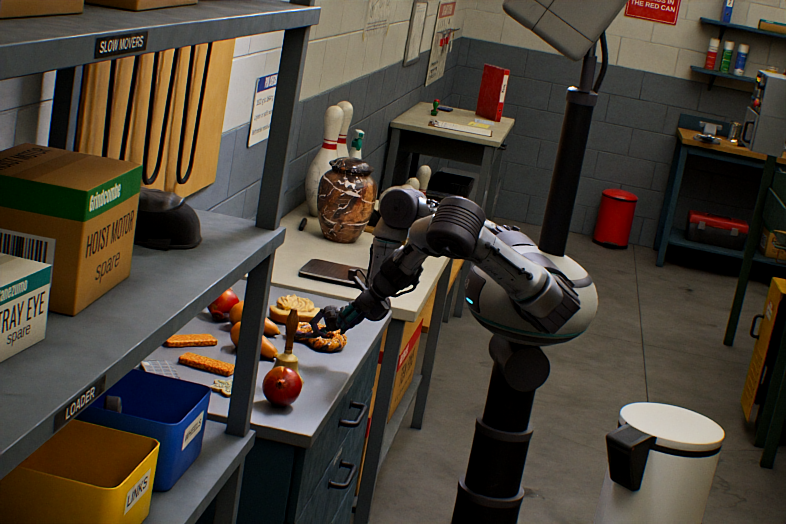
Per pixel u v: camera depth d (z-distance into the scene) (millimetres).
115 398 2034
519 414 2494
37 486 1699
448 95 8823
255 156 3766
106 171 1627
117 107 2496
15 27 1106
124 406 2153
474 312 2438
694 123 8757
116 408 2017
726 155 8222
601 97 8838
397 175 7024
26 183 1512
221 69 3164
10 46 991
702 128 8756
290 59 2083
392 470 4468
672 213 8348
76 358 1409
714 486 4799
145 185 2769
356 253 3923
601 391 5703
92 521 1699
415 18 6388
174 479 1992
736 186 8825
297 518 2537
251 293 2180
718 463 5047
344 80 4909
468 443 4835
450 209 2159
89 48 1156
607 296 7422
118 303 1627
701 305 7595
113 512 1702
